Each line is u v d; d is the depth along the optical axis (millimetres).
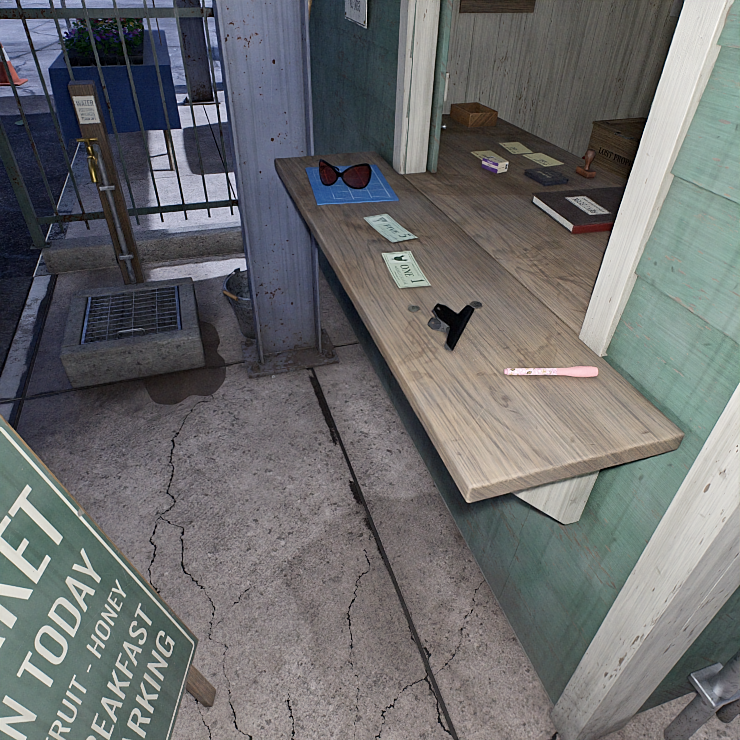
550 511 985
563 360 897
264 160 1914
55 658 865
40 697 826
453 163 1718
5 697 770
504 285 1095
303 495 1818
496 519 1427
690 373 751
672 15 2637
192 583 1560
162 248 3109
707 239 692
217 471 1894
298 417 2119
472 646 1434
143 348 2212
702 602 899
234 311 2469
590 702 1118
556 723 1275
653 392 817
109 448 1971
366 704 1319
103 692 952
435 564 1623
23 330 2559
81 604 936
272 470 1903
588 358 903
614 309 852
